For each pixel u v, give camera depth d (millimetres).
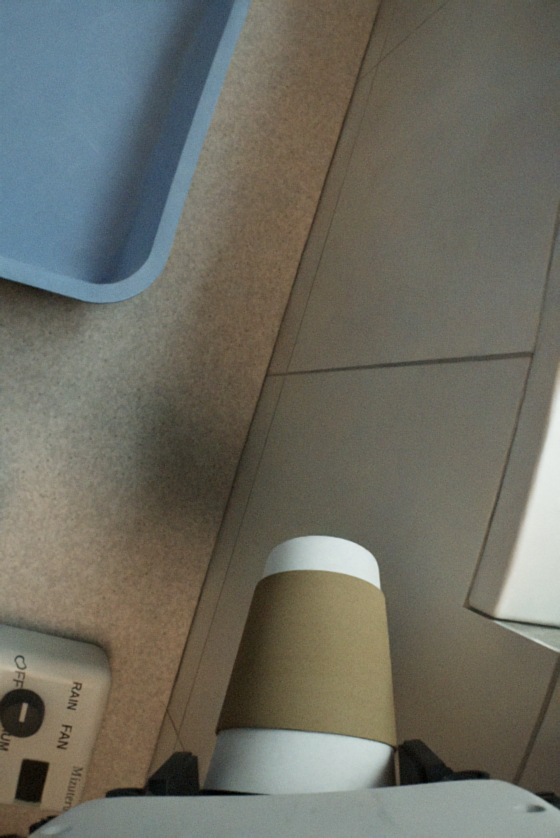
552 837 69
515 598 193
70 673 372
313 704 164
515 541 194
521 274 231
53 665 370
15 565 415
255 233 477
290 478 382
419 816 83
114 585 443
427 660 213
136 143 434
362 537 284
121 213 433
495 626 189
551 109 237
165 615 459
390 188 374
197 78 393
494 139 275
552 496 197
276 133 481
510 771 159
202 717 392
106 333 436
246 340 477
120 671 446
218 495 472
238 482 471
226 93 463
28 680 359
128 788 137
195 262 460
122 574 445
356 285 379
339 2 500
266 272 482
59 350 424
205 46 406
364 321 353
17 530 415
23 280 330
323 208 486
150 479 452
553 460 197
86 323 430
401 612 238
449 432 247
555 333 204
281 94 482
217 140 462
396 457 279
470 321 255
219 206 465
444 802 91
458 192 294
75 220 420
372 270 363
